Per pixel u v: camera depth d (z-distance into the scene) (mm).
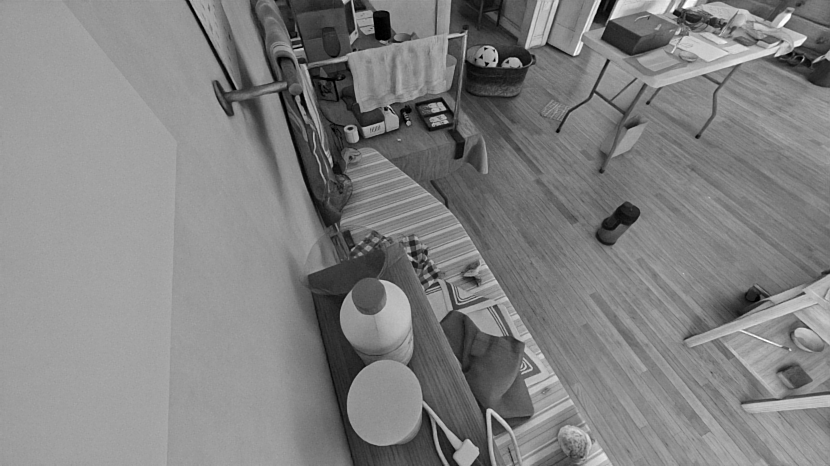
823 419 1367
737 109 2671
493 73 2601
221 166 277
